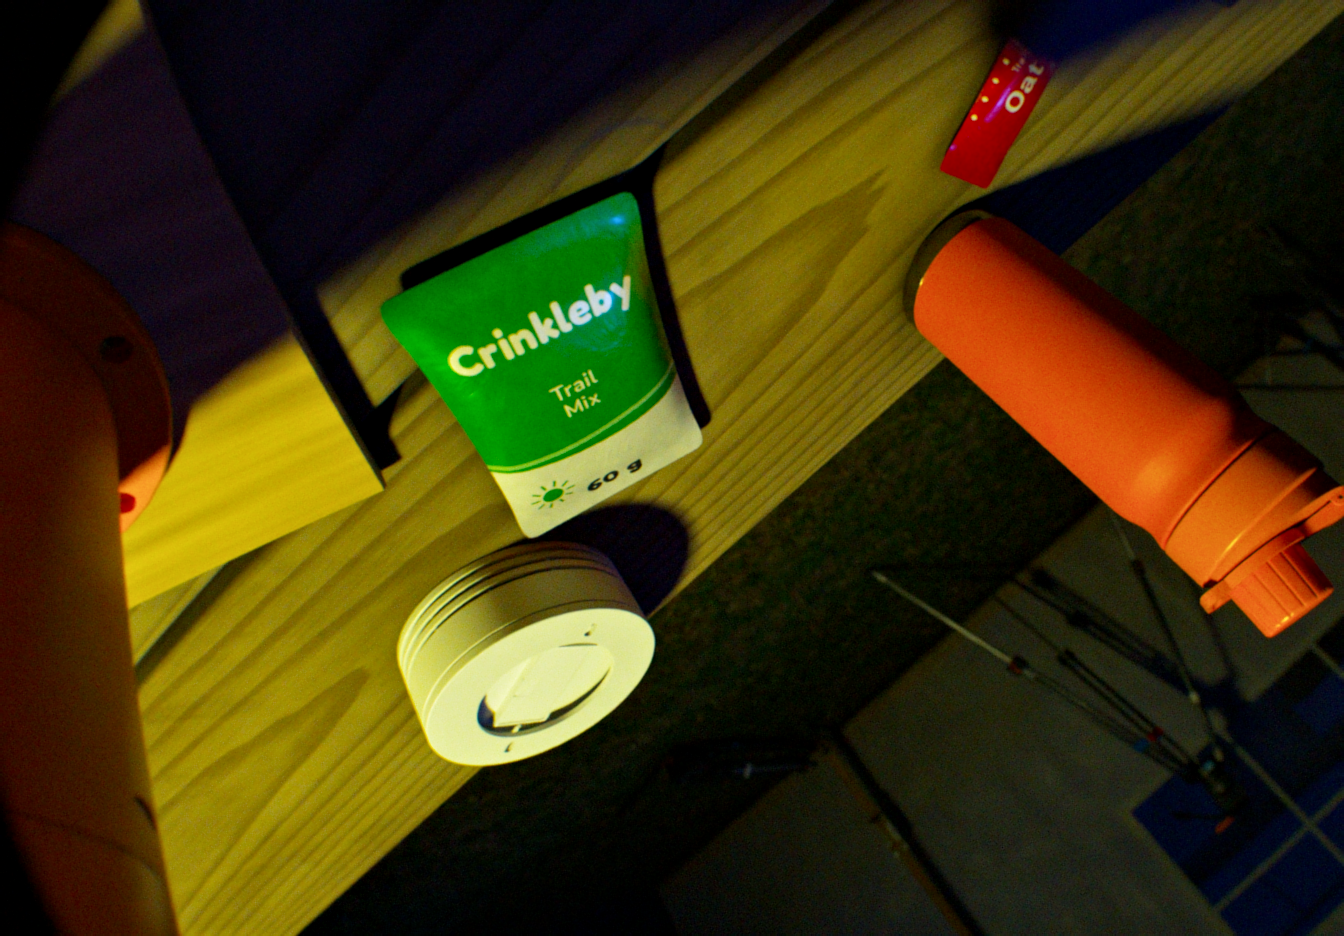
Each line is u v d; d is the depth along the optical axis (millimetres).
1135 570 2336
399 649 355
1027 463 2639
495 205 245
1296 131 2146
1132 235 1996
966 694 3259
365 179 214
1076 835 2919
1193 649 3013
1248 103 1859
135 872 109
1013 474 2632
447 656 329
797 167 307
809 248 341
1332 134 2309
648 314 295
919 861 3052
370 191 217
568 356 280
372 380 260
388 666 363
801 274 349
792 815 3324
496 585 345
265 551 280
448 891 2275
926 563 2722
